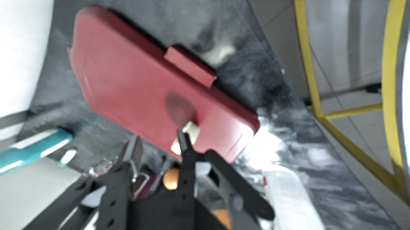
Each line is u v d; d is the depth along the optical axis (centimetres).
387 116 37.0
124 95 23.4
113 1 18.4
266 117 22.0
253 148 26.5
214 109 19.8
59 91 31.1
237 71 19.0
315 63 86.0
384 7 71.6
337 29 76.8
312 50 82.9
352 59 82.2
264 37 16.3
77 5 20.0
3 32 20.9
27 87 31.1
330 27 76.8
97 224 6.8
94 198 9.4
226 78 20.0
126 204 7.4
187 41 18.5
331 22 75.9
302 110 20.0
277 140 24.0
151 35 19.3
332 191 27.4
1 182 46.3
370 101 91.8
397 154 40.6
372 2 71.2
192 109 21.1
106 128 35.2
